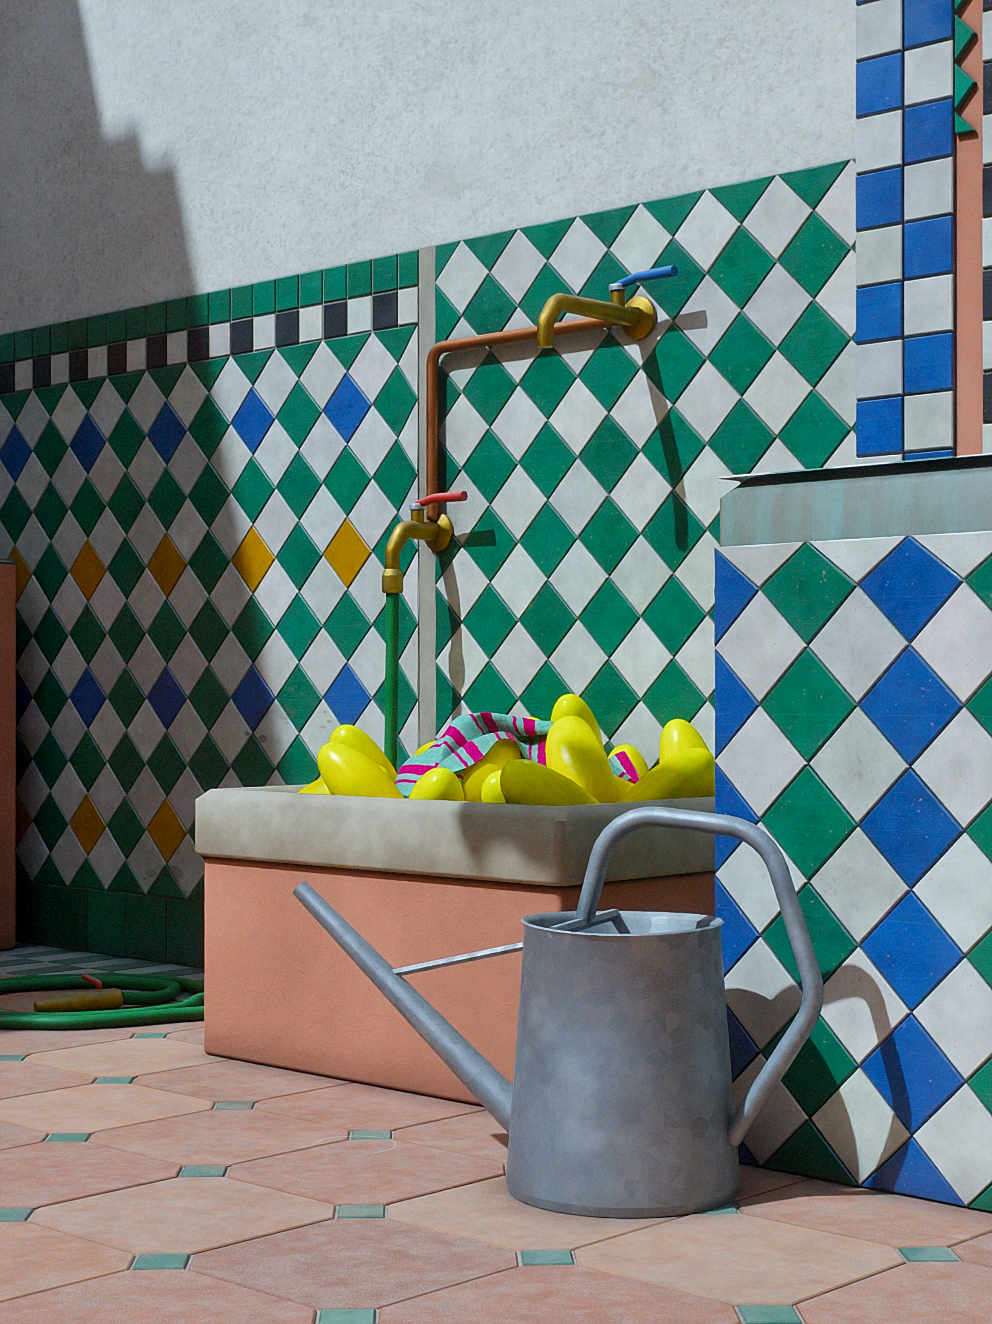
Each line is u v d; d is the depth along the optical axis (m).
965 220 2.133
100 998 2.664
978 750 1.654
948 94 2.141
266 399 2.980
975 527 1.660
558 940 1.666
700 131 2.455
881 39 2.195
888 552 1.712
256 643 2.992
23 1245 1.556
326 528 2.891
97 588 3.256
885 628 1.713
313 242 2.922
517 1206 1.668
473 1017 2.064
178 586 3.117
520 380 2.642
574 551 2.577
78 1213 1.649
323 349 2.896
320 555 2.899
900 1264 1.504
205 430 3.074
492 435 2.674
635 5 2.524
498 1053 2.041
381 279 2.818
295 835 2.233
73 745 3.296
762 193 2.386
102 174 3.262
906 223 2.178
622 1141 1.632
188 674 3.098
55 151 3.348
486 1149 1.873
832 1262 1.505
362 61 2.855
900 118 2.179
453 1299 1.415
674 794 2.176
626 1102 1.634
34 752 3.369
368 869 2.160
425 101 2.771
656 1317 1.375
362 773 2.236
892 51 2.187
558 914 1.790
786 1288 1.440
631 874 2.050
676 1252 1.531
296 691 2.932
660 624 2.483
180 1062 2.307
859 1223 1.616
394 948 2.142
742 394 2.404
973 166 2.127
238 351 3.023
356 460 2.849
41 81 3.376
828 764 1.751
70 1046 2.412
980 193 2.121
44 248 3.368
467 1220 1.625
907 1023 1.697
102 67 3.263
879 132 2.196
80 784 3.282
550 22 2.619
